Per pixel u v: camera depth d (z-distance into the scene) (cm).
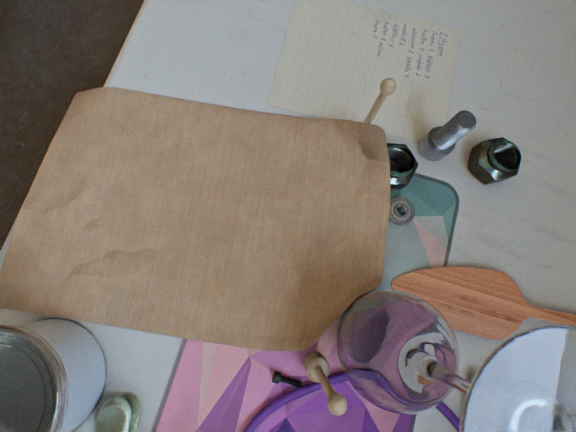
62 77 127.0
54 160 34.8
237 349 31.5
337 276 33.1
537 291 34.1
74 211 33.1
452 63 38.6
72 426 26.9
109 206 33.4
